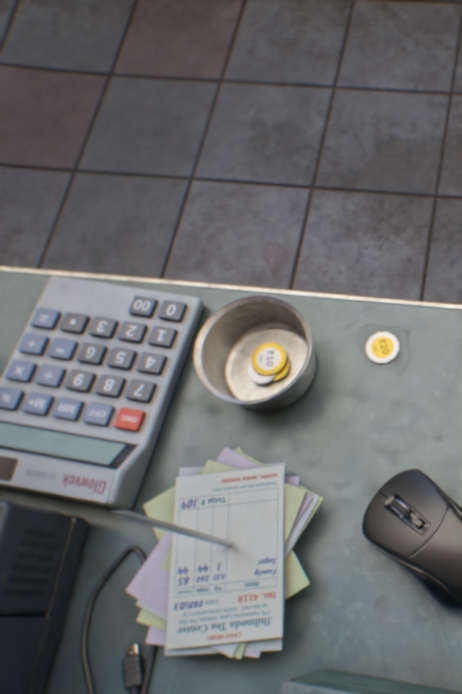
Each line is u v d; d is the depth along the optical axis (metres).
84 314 0.498
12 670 0.387
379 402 0.476
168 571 0.420
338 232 1.453
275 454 0.467
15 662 0.389
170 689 0.417
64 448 0.448
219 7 1.704
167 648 0.402
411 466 0.458
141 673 0.417
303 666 0.418
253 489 0.433
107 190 1.522
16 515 0.382
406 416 0.471
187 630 0.405
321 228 1.459
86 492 0.432
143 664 0.421
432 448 0.462
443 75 1.589
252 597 0.410
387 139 1.533
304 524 0.429
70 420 0.466
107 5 1.724
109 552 0.449
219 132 1.563
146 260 1.452
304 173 1.511
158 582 0.418
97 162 1.552
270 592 0.410
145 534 0.452
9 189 1.538
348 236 1.448
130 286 0.521
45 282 0.526
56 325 0.495
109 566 0.446
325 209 1.475
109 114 1.601
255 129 1.561
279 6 1.696
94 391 0.473
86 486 0.433
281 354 0.483
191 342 0.501
